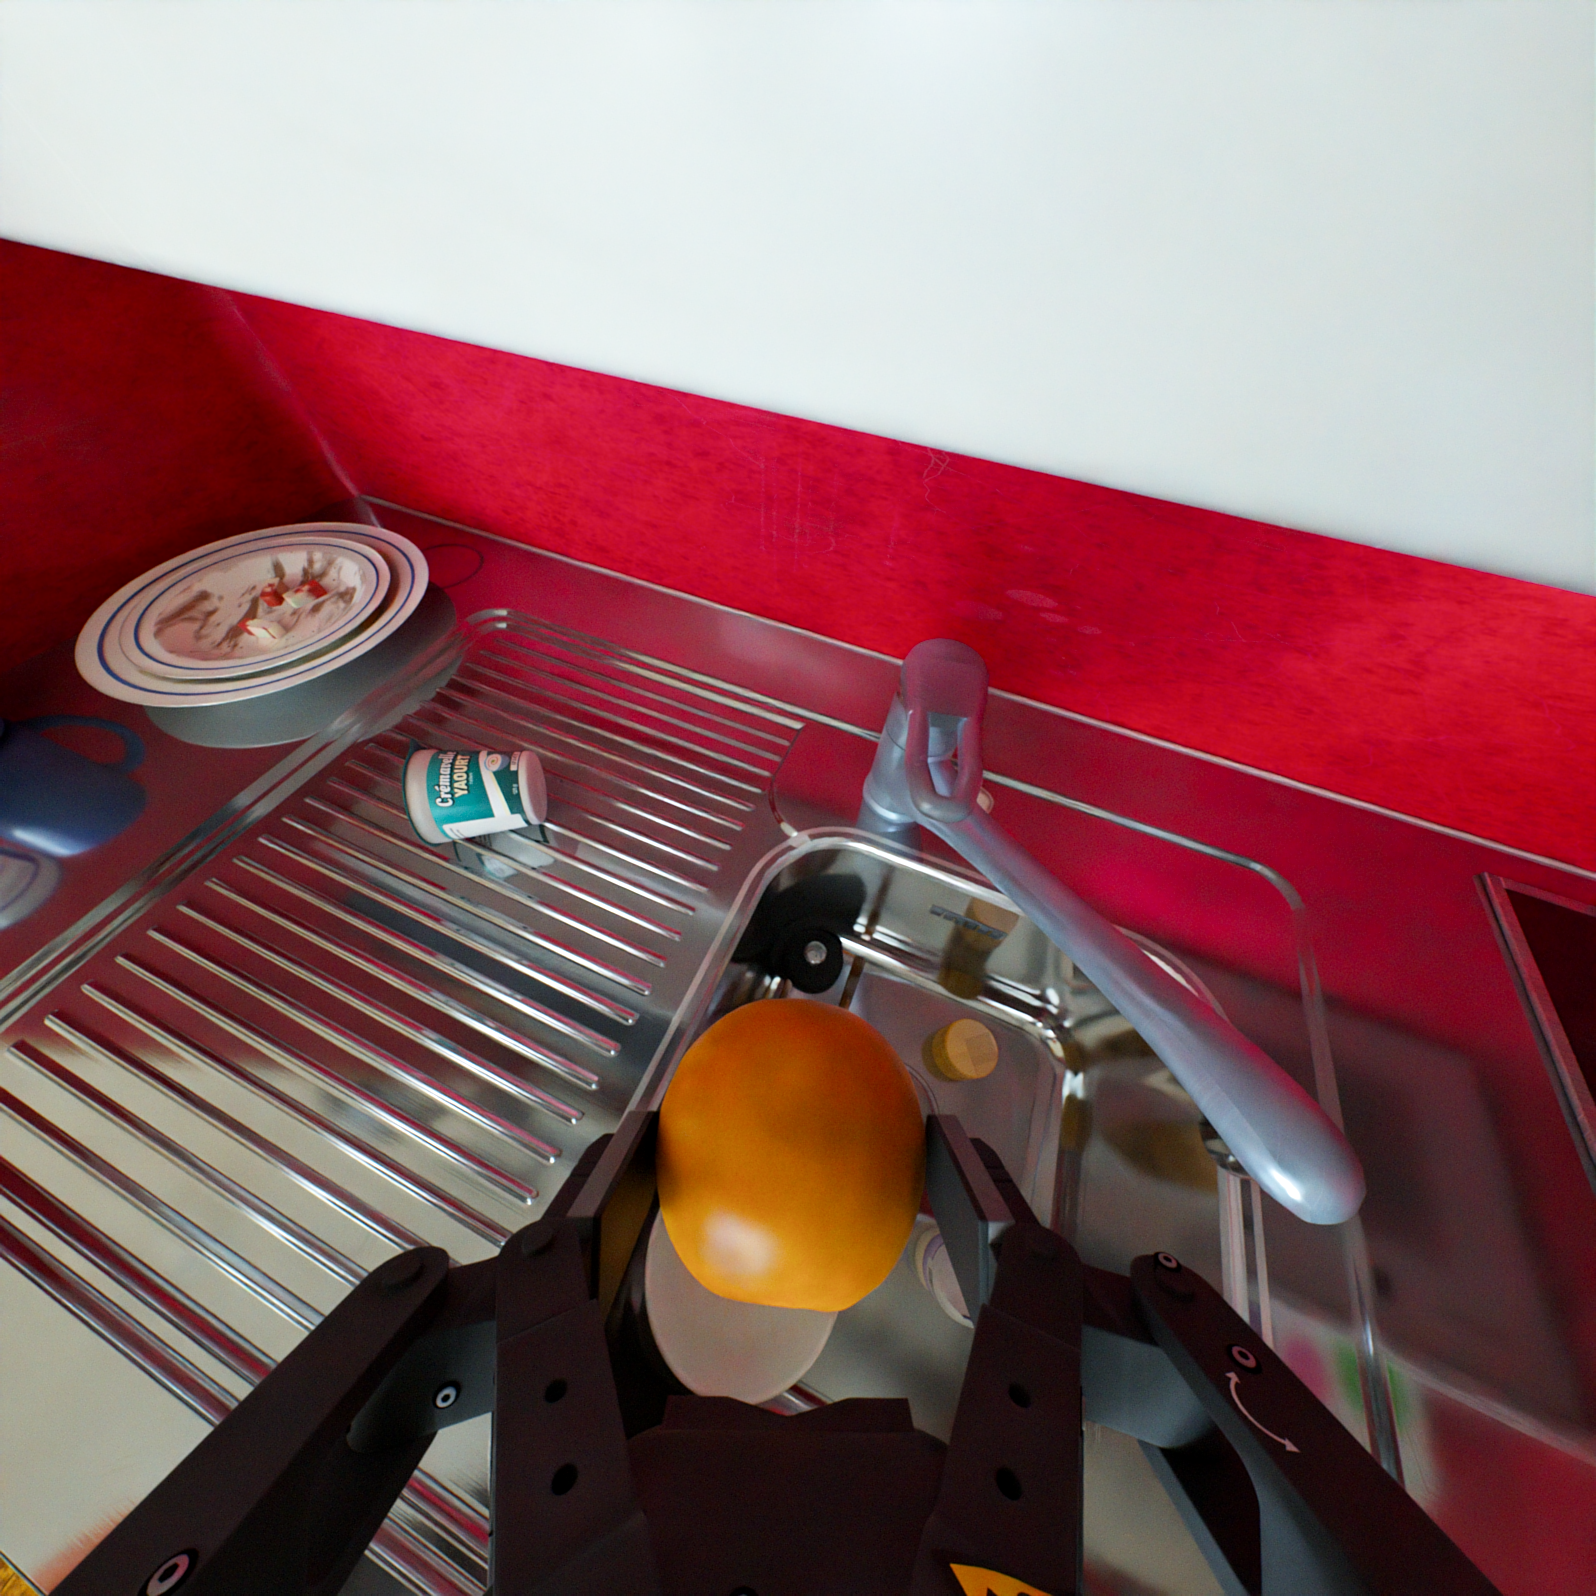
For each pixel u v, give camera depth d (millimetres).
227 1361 209
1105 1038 385
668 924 324
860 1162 101
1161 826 372
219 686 378
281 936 309
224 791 353
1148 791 389
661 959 310
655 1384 298
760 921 370
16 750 364
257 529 515
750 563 441
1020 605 376
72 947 296
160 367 424
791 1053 112
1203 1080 148
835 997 447
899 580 399
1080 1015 403
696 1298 317
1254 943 330
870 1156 102
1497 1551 193
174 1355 208
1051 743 412
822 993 448
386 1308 71
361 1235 235
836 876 401
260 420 489
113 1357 204
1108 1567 241
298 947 306
